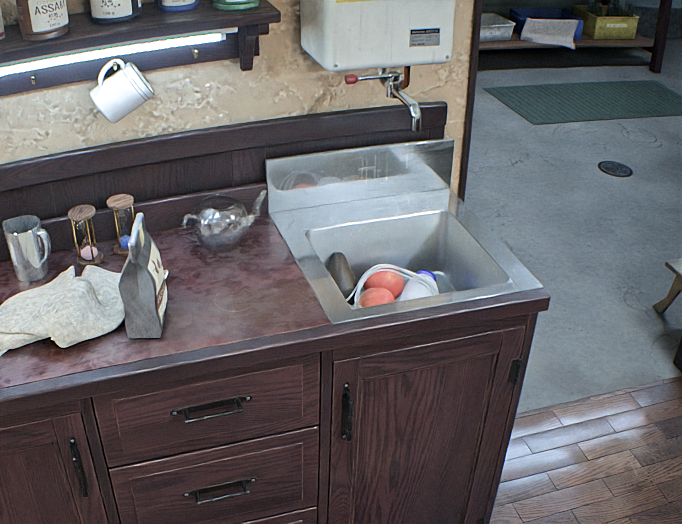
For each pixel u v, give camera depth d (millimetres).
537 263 3071
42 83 1400
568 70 4748
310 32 1397
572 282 2971
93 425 1415
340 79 1555
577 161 3743
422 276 1641
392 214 1669
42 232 1479
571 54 5001
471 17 1516
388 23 1328
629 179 3608
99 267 1568
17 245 1486
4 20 1317
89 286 1423
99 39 1231
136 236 1276
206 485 1581
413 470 1724
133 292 1334
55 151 1516
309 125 1589
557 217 3334
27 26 1210
